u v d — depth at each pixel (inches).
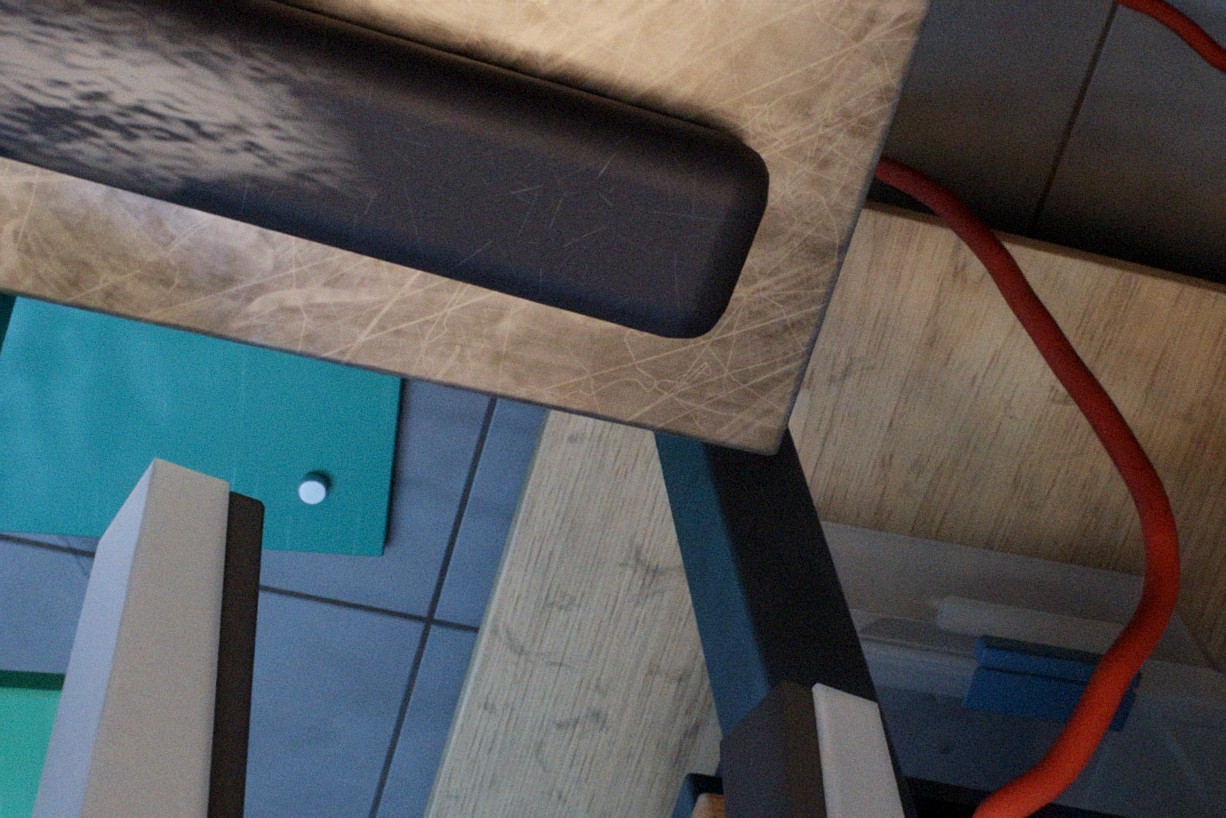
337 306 25.10
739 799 5.15
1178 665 61.41
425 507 66.47
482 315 25.29
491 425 65.61
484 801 61.26
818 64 24.46
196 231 24.62
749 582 38.39
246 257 24.78
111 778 4.11
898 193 63.80
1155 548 32.36
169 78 22.50
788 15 24.21
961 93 62.77
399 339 25.32
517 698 60.06
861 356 56.94
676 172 23.44
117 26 22.30
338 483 65.31
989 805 28.72
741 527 39.94
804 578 39.00
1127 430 34.59
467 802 61.23
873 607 59.87
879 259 55.93
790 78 24.50
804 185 25.00
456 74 23.06
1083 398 35.47
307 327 25.17
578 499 57.86
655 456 57.56
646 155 23.36
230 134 22.81
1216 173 64.37
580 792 61.41
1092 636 60.81
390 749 69.71
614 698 60.31
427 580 67.44
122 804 4.09
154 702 4.26
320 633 67.84
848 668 36.89
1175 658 61.32
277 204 23.17
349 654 68.21
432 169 23.14
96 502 64.90
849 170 24.98
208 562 4.53
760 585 38.40
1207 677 61.65
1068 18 62.17
